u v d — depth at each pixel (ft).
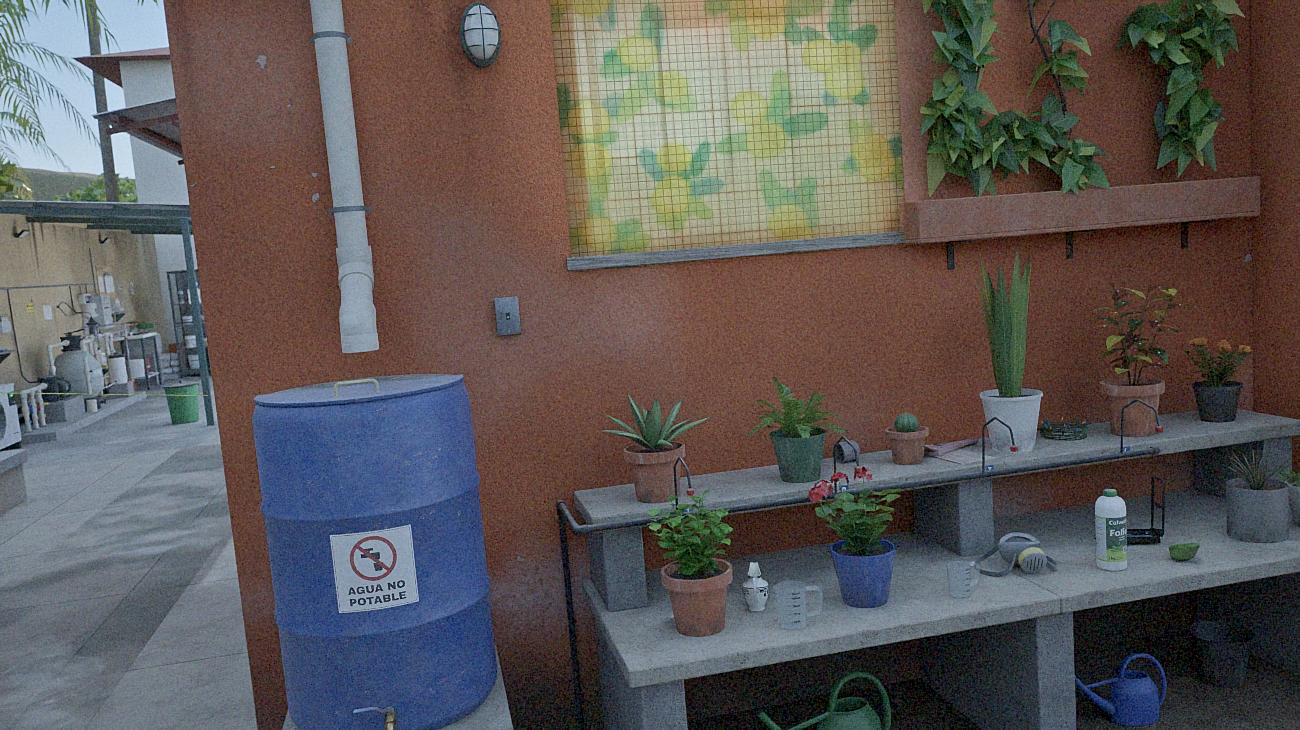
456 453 8.677
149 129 18.925
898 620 9.071
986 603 9.310
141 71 62.769
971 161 11.213
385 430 8.174
